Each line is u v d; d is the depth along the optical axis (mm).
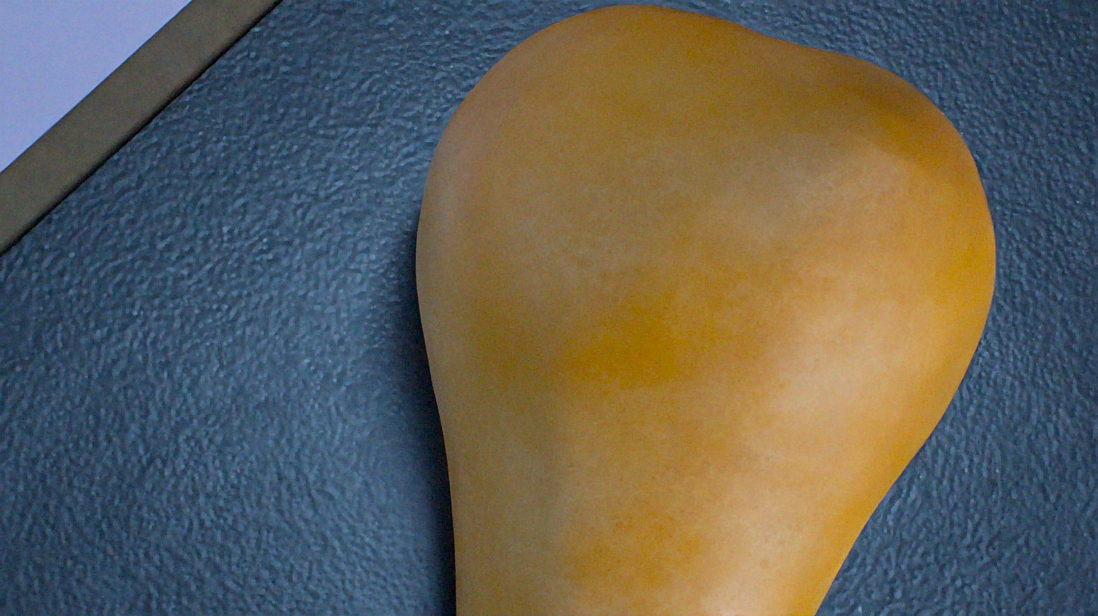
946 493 265
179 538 254
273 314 261
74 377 256
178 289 260
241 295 261
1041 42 279
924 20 278
